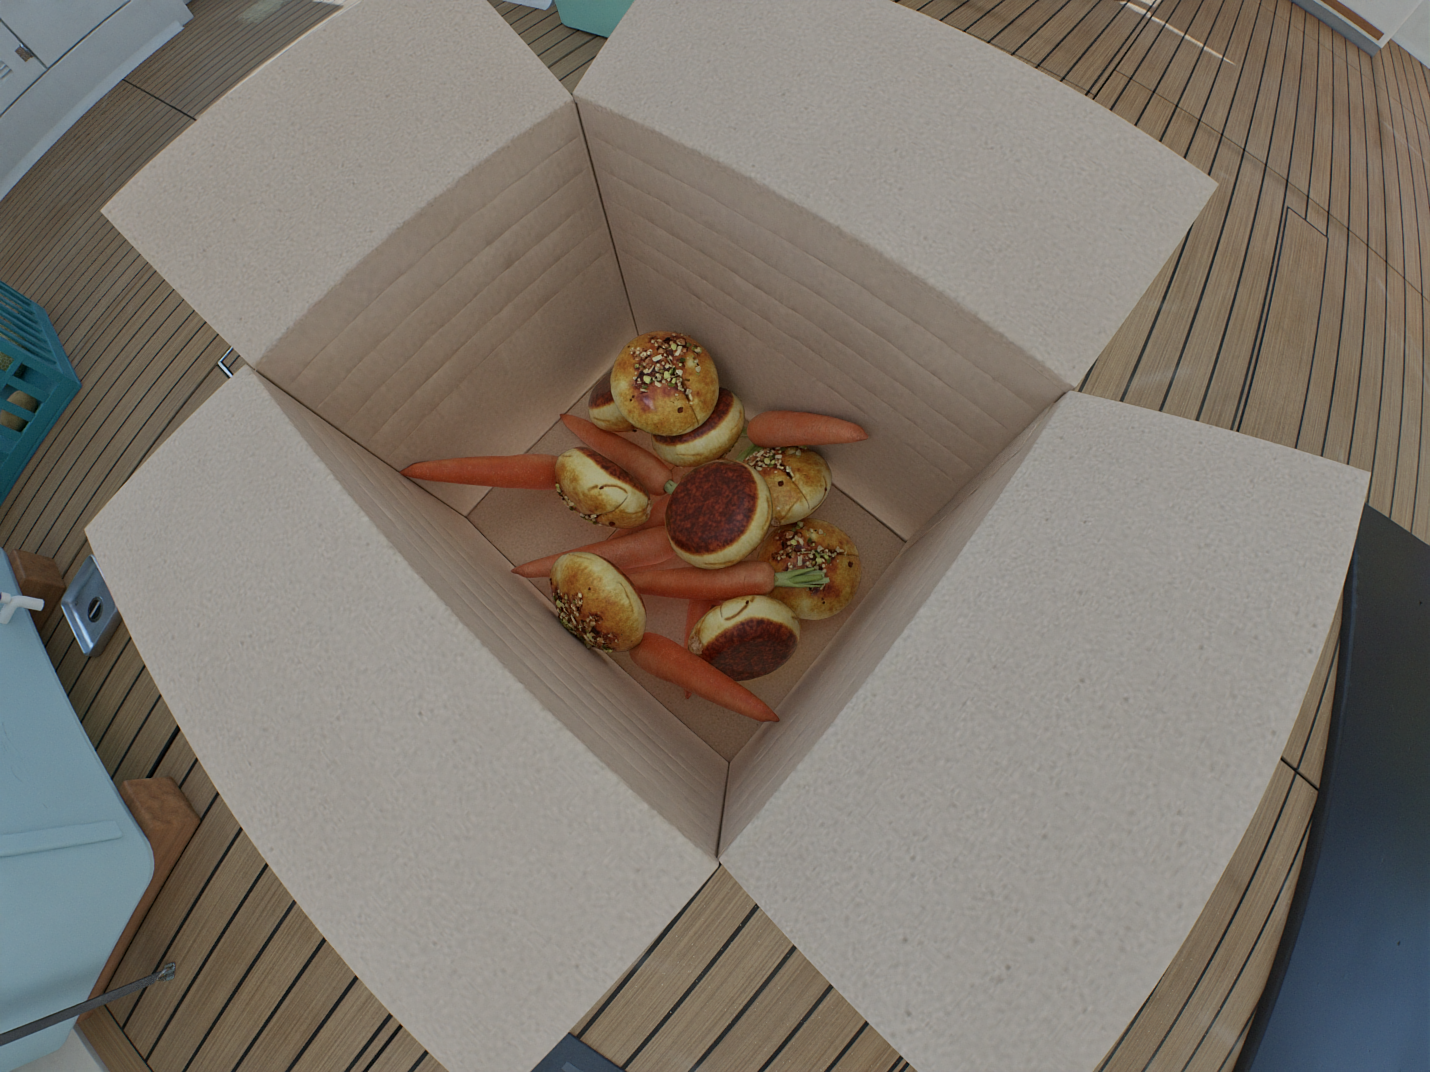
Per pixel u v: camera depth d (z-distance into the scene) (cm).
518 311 45.1
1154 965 12.4
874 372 38.3
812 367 43.6
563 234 42.9
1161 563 19.4
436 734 21.9
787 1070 44.2
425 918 19.3
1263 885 46.6
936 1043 14.0
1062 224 25.2
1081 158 24.3
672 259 44.3
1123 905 13.9
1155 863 14.1
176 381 66.5
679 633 55.5
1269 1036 39.9
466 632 23.5
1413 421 62.3
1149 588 19.2
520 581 51.2
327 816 20.3
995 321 27.3
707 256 40.6
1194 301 67.2
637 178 37.6
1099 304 25.3
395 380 39.0
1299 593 15.9
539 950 19.3
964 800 18.3
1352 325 67.2
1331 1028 39.1
